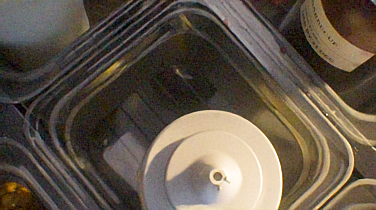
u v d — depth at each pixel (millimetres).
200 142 288
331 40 389
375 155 399
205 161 281
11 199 397
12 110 387
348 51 385
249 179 286
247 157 288
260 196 290
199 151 286
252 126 297
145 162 289
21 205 408
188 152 286
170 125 294
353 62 399
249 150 289
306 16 410
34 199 424
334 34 380
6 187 408
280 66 407
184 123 295
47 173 381
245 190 284
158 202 286
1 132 384
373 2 333
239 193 284
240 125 297
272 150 295
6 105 388
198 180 278
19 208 404
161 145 291
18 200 402
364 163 398
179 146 287
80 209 378
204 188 276
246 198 284
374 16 341
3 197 398
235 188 282
